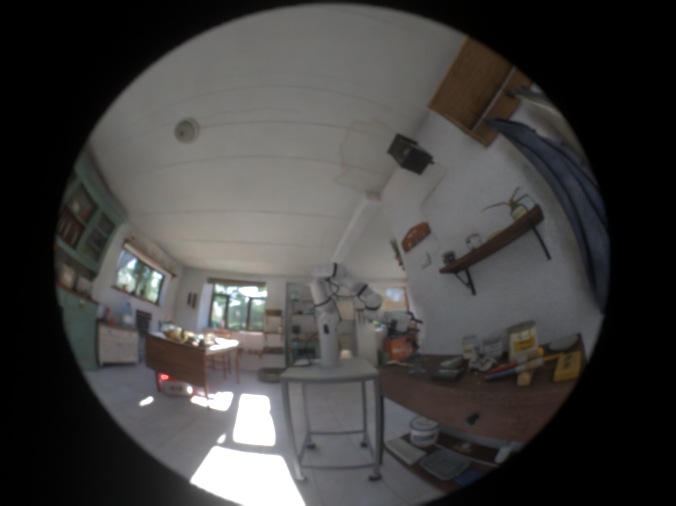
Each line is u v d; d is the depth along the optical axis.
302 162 1.084
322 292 0.864
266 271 3.197
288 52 0.243
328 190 1.396
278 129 0.792
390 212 1.253
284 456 0.365
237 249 2.278
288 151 0.979
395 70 0.361
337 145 0.964
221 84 0.334
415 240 0.894
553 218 0.155
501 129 0.192
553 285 0.162
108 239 0.591
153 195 0.946
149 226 1.347
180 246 1.986
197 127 0.563
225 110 0.539
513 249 0.342
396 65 0.321
